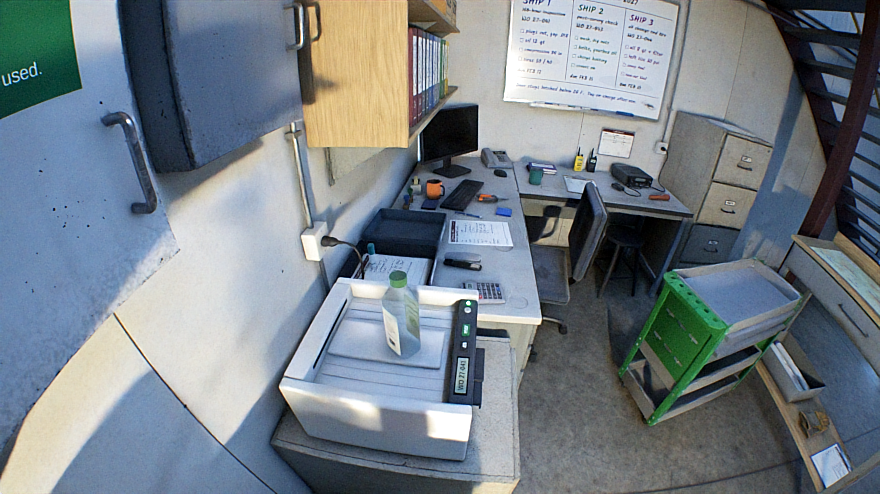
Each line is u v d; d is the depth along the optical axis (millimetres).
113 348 309
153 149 347
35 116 117
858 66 762
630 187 2108
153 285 386
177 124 326
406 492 766
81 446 228
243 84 421
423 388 664
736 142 1532
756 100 1844
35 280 136
